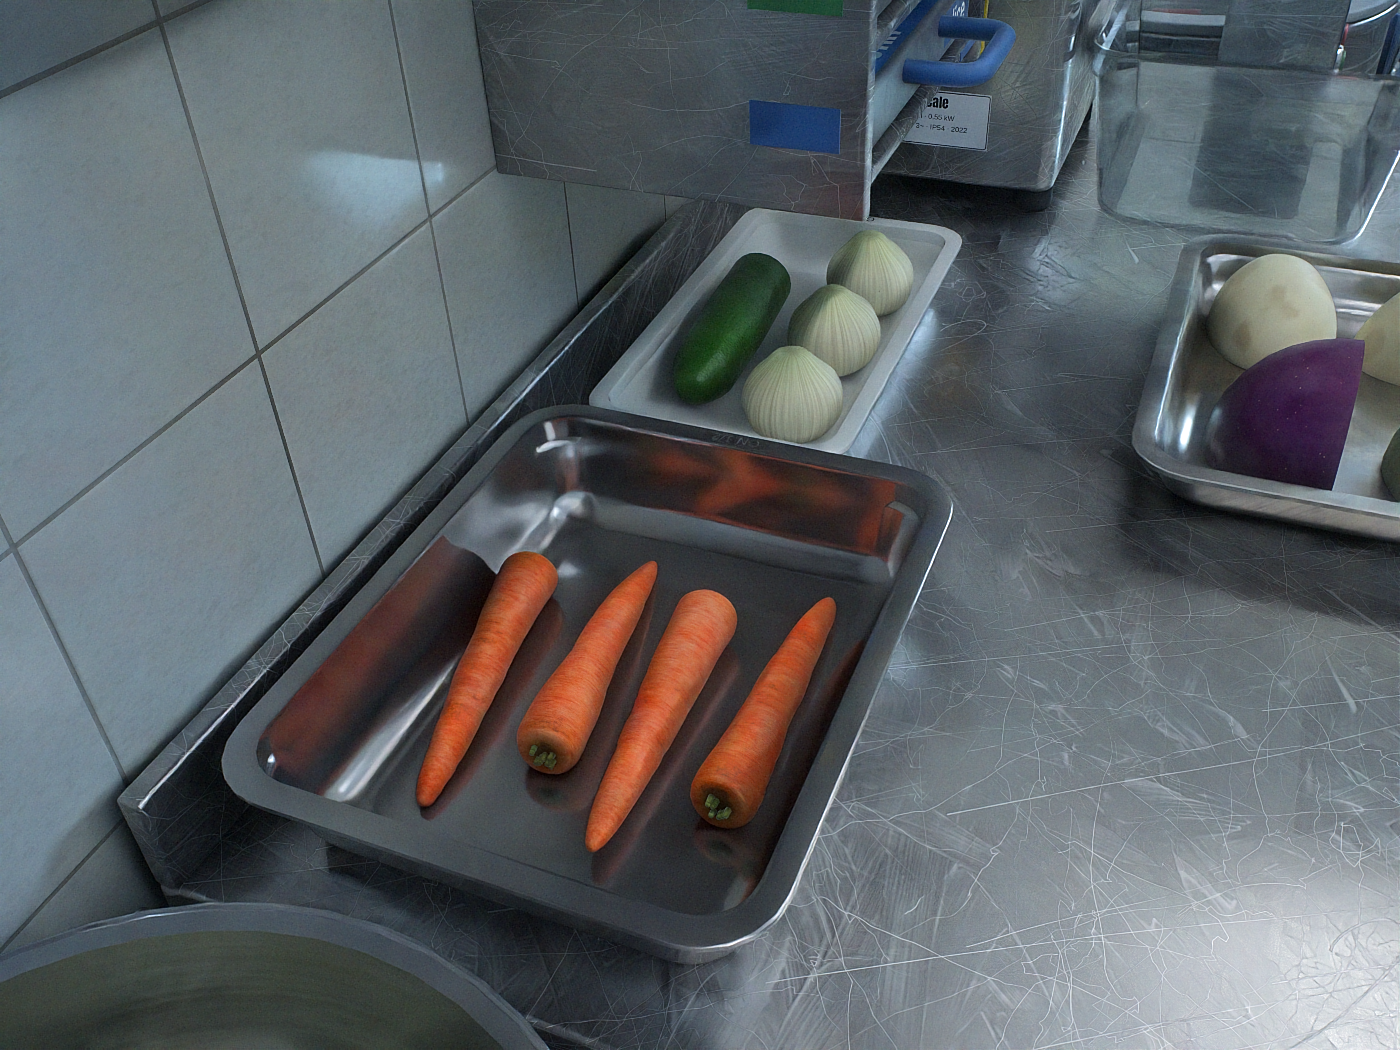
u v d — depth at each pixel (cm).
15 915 54.3
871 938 56.2
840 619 71.5
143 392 54.9
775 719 62.5
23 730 52.6
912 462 83.3
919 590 64.0
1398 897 56.6
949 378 90.9
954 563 75.4
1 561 50.0
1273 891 57.2
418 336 73.2
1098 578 73.8
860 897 57.9
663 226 98.1
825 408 82.3
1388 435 82.6
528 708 67.3
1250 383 79.1
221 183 56.5
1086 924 56.3
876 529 72.9
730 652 69.9
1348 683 66.6
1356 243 103.7
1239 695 66.3
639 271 93.1
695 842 60.2
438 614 69.6
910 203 113.2
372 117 65.3
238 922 45.6
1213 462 80.6
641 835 60.6
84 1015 46.3
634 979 55.2
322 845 61.5
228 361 59.3
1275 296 87.8
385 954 44.4
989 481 81.4
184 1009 47.4
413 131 68.9
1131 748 63.9
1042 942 55.7
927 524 67.9
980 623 71.4
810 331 88.4
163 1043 48.0
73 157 49.1
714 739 65.1
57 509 52.0
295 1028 47.9
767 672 65.2
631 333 94.1
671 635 66.9
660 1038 53.0
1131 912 56.7
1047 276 101.8
